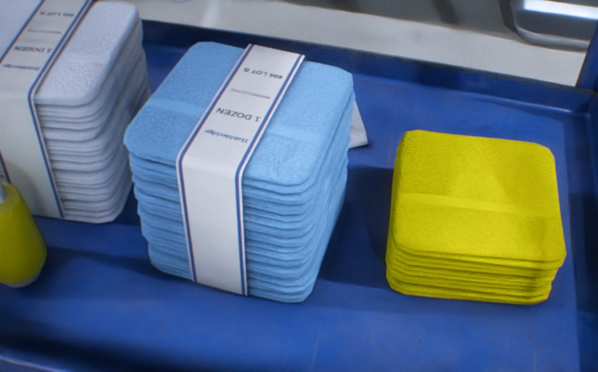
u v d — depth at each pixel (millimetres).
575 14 1434
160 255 667
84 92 605
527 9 1423
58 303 641
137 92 730
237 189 573
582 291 741
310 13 1320
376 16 1342
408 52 1275
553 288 739
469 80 924
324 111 629
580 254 776
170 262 666
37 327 620
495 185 716
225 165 565
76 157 653
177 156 569
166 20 1249
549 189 725
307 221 605
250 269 656
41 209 695
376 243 747
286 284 658
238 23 1269
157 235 641
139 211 630
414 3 1392
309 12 1322
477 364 665
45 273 661
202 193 585
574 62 1330
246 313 667
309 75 660
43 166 651
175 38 911
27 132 620
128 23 683
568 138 908
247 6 1310
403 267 683
